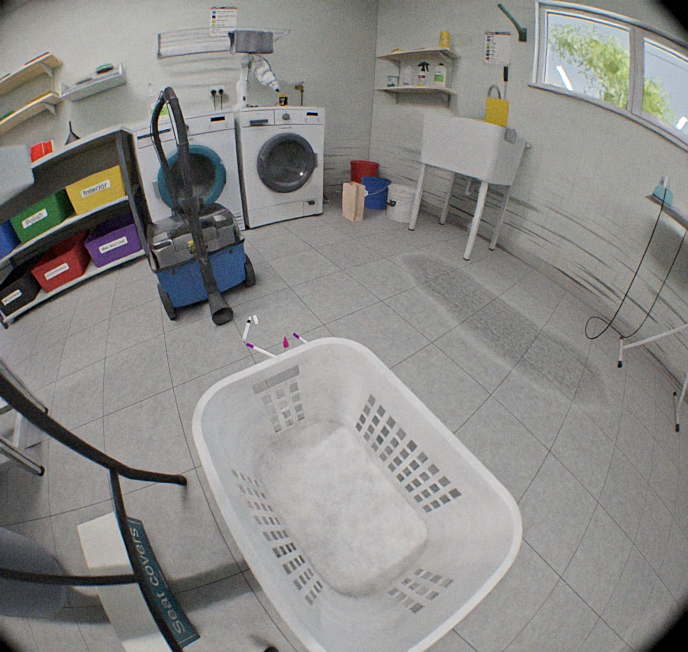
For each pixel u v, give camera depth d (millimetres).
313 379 595
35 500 307
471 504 352
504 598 274
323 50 1476
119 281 1223
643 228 685
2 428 414
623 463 445
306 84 1660
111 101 932
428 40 1211
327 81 1719
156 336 907
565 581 241
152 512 437
